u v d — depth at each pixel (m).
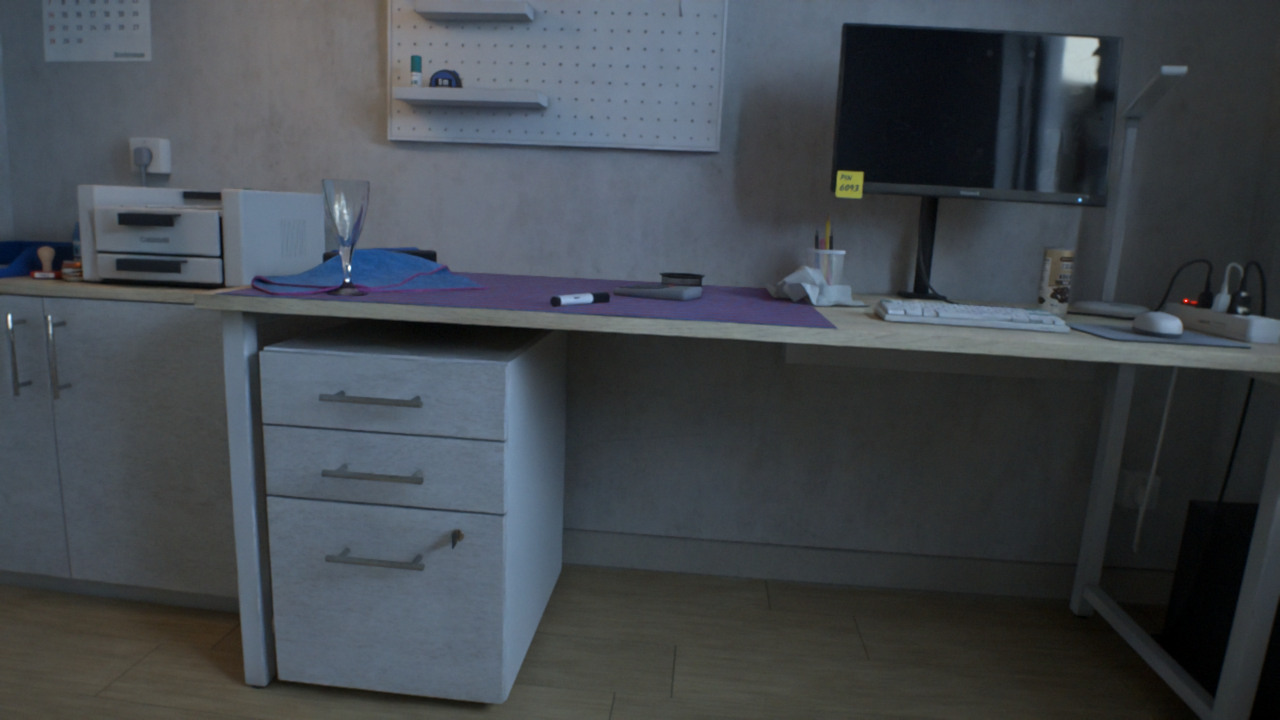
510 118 1.811
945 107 1.514
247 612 1.390
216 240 1.522
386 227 1.909
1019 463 1.883
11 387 1.581
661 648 1.640
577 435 1.965
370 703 1.403
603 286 1.656
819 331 1.171
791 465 1.932
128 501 1.604
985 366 1.715
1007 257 1.797
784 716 1.427
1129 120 1.636
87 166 1.946
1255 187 1.720
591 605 1.809
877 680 1.553
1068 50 1.480
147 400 1.558
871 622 1.785
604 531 2.002
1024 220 1.779
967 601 1.903
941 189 1.535
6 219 1.971
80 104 1.918
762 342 1.883
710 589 1.915
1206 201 1.735
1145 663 1.639
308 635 1.376
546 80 1.788
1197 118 1.704
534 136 1.814
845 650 1.661
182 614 1.662
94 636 1.552
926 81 1.510
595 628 1.708
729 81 1.779
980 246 1.798
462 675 1.364
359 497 1.318
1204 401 1.817
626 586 1.911
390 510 1.317
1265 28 1.656
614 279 1.885
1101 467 1.763
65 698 1.349
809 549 1.957
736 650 1.645
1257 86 1.680
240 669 1.479
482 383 1.262
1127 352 1.137
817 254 1.680
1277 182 1.649
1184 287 1.774
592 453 1.970
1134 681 1.569
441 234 1.901
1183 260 1.763
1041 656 1.659
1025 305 1.722
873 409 1.889
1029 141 1.509
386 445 1.296
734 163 1.812
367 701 1.409
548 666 1.554
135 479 1.593
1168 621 1.616
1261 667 1.249
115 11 1.865
